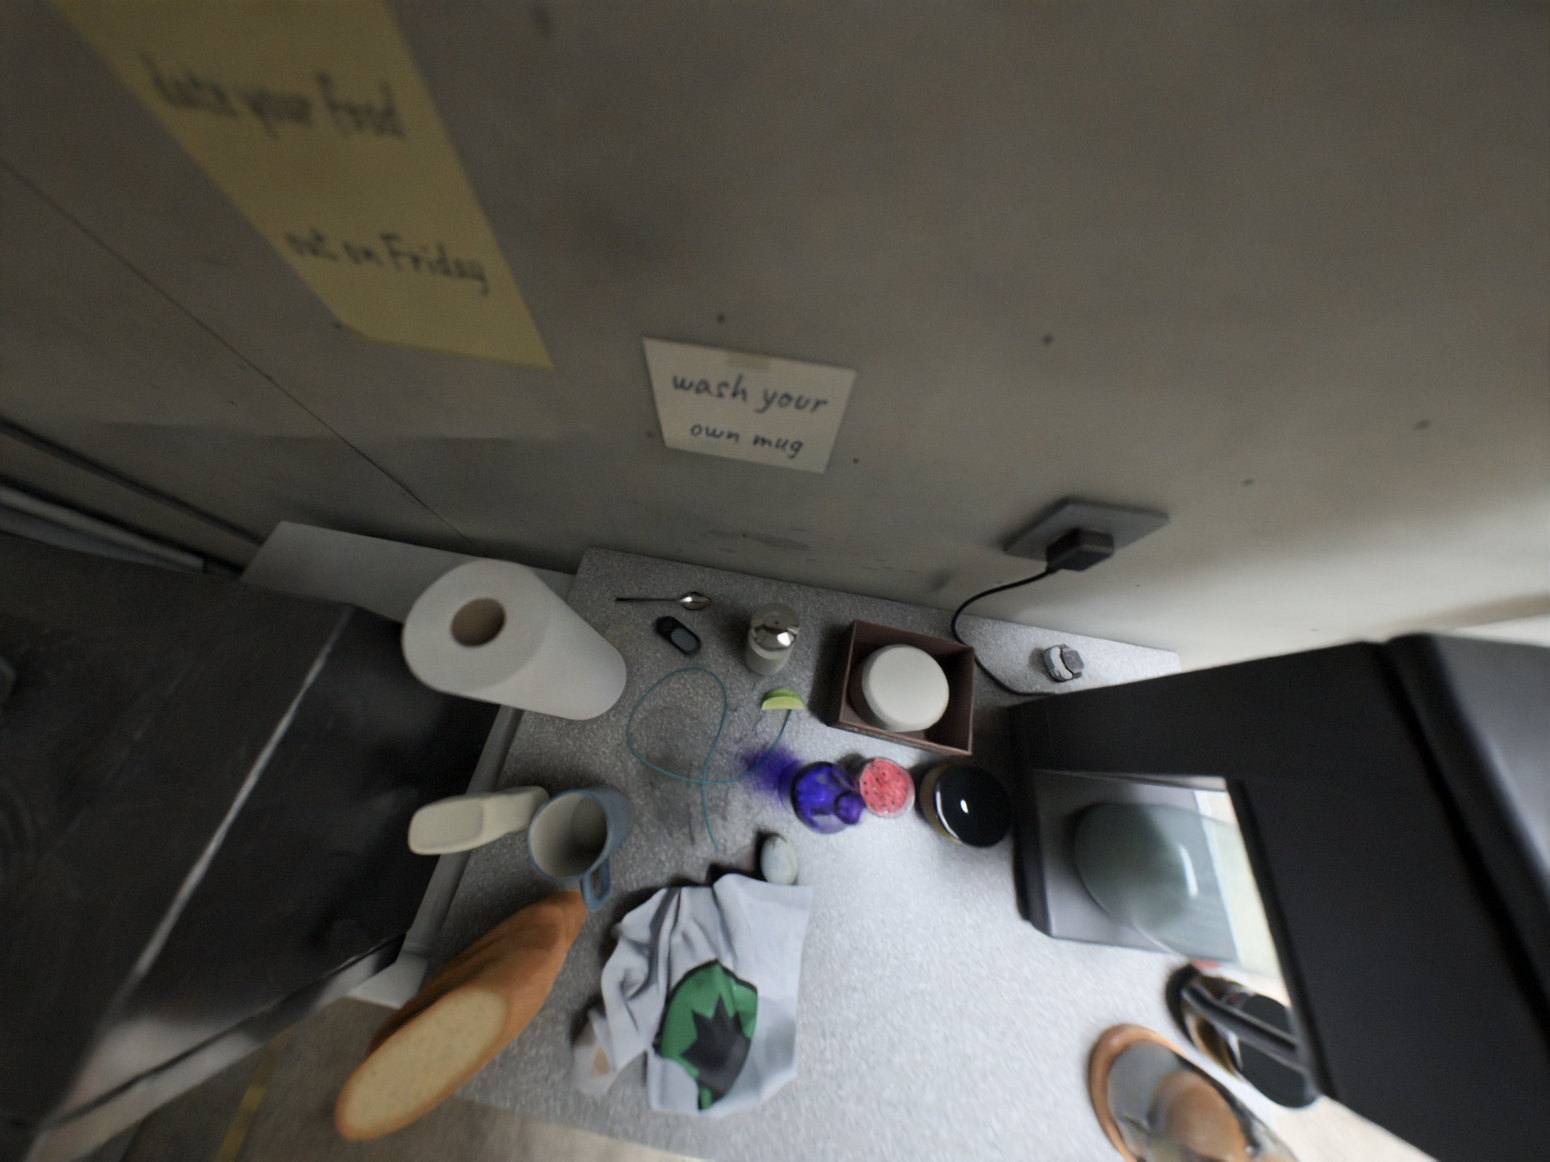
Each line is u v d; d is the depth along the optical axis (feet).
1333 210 0.523
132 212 0.830
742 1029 1.136
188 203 0.791
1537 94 0.423
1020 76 0.473
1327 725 0.745
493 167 0.647
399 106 0.598
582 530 1.799
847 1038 1.292
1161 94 0.467
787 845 1.389
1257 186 0.517
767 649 1.340
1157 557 1.229
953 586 1.634
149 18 0.562
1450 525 0.929
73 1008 0.750
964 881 1.455
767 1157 1.191
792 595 1.846
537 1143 3.286
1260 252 0.572
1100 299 0.658
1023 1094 1.253
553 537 1.927
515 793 1.249
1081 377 0.778
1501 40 0.401
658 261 0.729
